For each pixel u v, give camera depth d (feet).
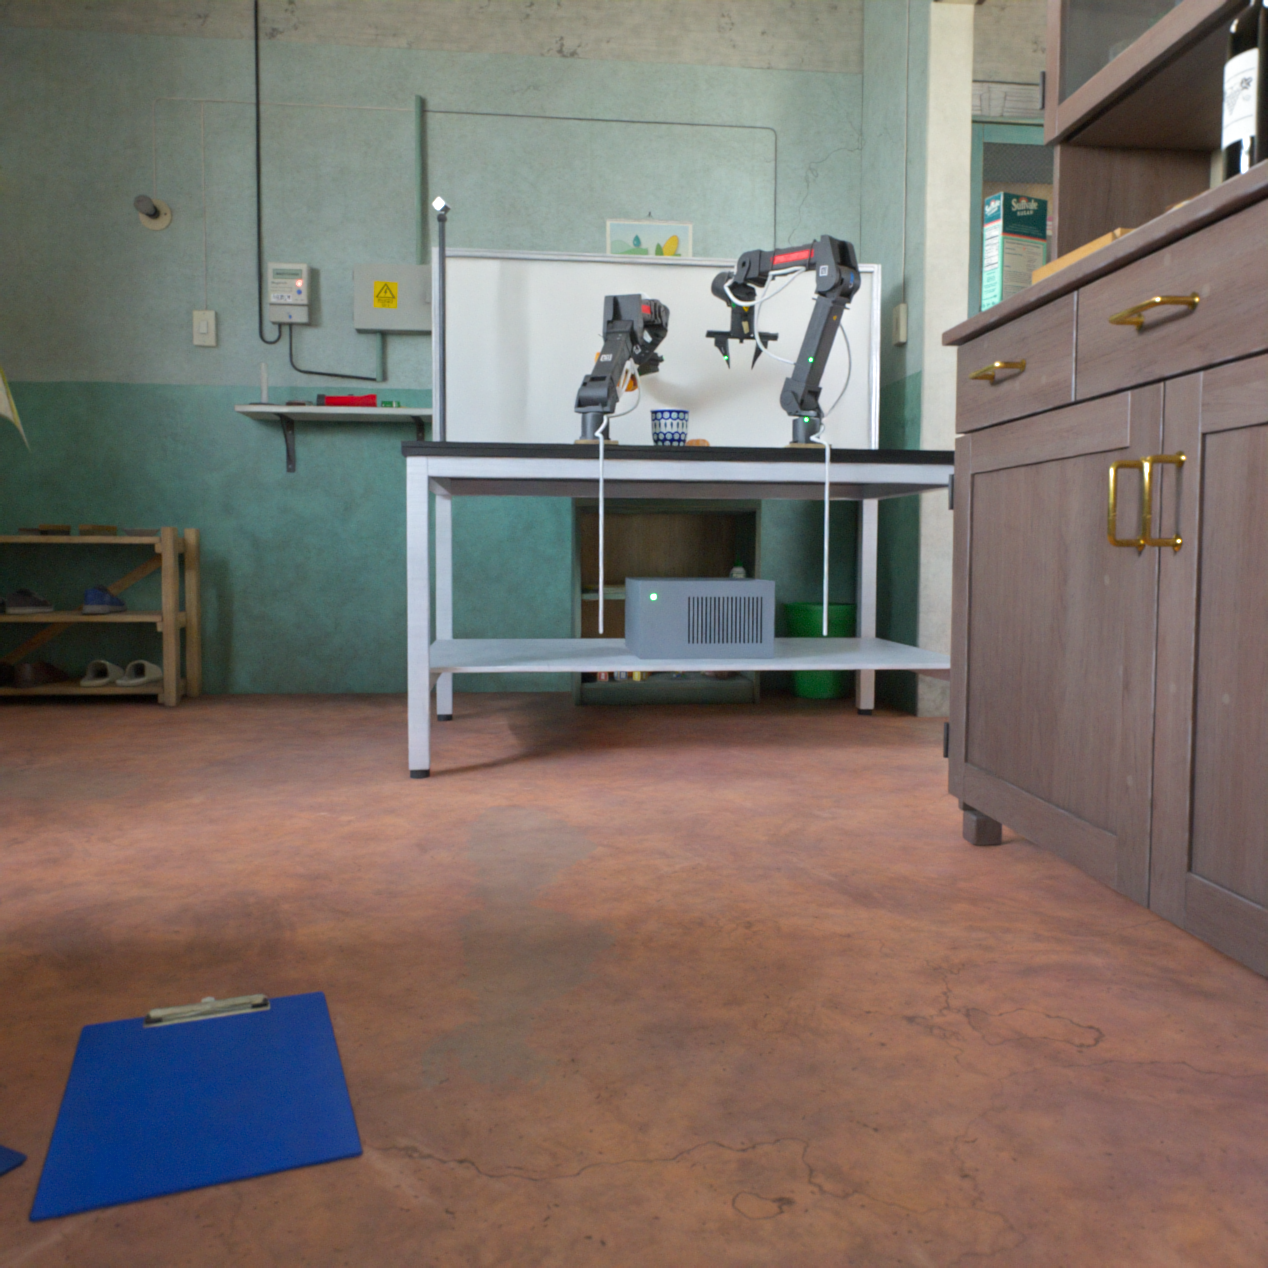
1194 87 4.954
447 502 9.679
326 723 9.599
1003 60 12.045
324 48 11.254
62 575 11.250
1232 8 4.313
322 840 5.731
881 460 7.538
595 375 7.548
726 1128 2.890
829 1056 3.309
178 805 6.512
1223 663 3.534
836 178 11.922
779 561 12.075
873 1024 3.536
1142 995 3.776
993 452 5.244
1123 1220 2.503
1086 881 5.089
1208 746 3.612
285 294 11.152
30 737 8.807
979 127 10.546
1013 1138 2.851
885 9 11.134
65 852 5.487
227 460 11.368
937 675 8.347
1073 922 4.518
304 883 4.998
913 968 4.013
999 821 5.177
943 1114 2.971
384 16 11.299
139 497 11.292
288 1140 2.802
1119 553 4.159
